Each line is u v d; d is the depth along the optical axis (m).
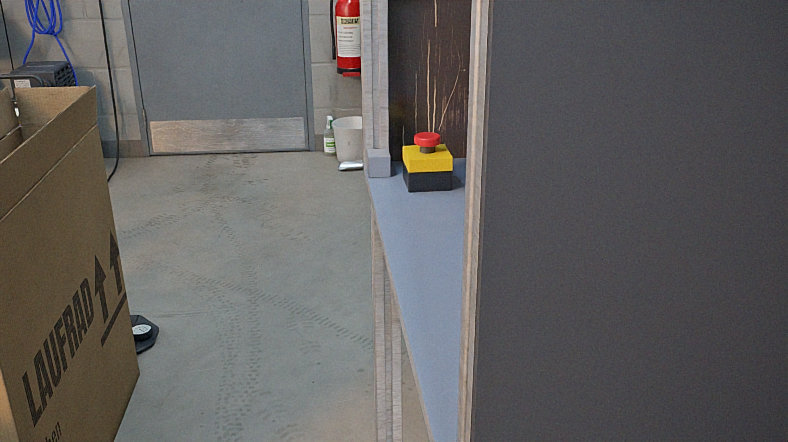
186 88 4.082
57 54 3.952
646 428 0.480
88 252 1.864
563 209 0.412
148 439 2.020
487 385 0.452
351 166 4.011
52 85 3.662
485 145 0.392
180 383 2.251
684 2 0.374
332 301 2.700
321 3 3.961
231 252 3.076
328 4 3.966
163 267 2.955
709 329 0.455
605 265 0.429
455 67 1.243
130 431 2.051
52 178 1.648
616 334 0.449
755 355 0.467
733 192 0.420
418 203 1.116
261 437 2.025
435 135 1.159
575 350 0.450
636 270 0.433
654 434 0.483
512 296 0.430
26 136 1.977
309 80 4.116
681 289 0.441
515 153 0.395
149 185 3.794
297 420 2.089
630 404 0.471
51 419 1.587
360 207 3.510
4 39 3.901
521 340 0.442
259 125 4.195
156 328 2.512
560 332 0.443
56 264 1.653
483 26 0.382
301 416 2.105
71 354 1.719
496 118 0.387
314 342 2.453
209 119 4.159
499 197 0.404
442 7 1.202
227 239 3.192
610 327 0.446
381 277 1.317
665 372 0.464
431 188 1.157
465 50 1.234
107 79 4.025
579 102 0.388
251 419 2.095
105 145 4.165
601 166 0.404
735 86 0.395
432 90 1.254
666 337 0.454
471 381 0.461
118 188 3.758
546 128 0.392
